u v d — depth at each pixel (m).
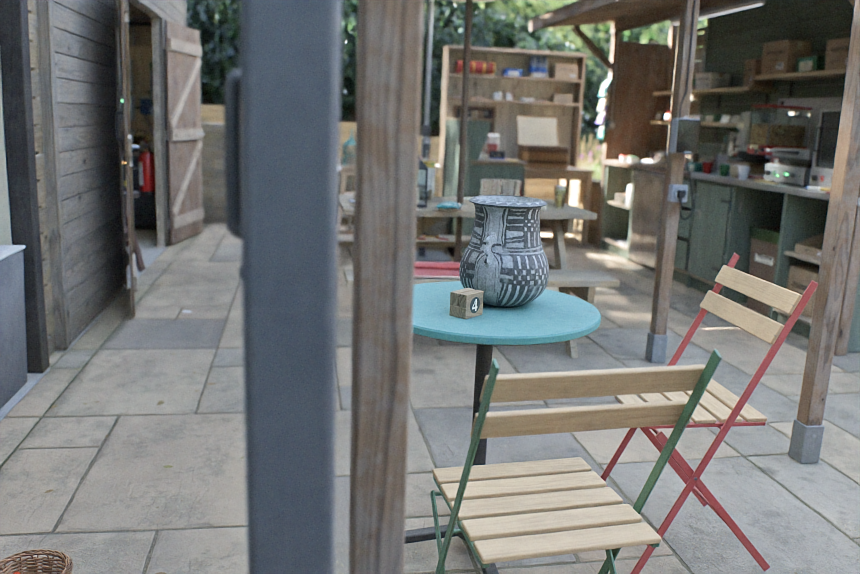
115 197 4.814
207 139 8.151
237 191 0.776
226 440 2.816
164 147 6.581
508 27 12.491
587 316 1.934
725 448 2.916
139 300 4.848
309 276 0.707
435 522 1.563
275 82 0.665
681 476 2.407
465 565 2.077
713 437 3.020
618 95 7.339
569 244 7.851
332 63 0.672
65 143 3.733
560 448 2.867
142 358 3.702
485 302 1.975
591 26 12.965
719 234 5.411
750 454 2.871
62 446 2.696
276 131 0.674
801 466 2.776
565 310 1.987
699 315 2.305
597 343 4.289
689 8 3.594
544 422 1.286
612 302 5.318
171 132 6.593
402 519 0.952
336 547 2.141
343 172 6.079
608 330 4.572
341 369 3.666
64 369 3.490
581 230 7.813
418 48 0.832
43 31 3.418
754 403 3.421
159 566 2.007
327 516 0.765
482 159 6.378
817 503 2.490
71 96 3.822
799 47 5.344
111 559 2.026
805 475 2.700
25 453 2.622
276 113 0.671
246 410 0.730
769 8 5.890
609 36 14.006
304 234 0.698
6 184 3.229
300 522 0.759
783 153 4.804
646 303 5.325
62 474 2.486
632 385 1.272
